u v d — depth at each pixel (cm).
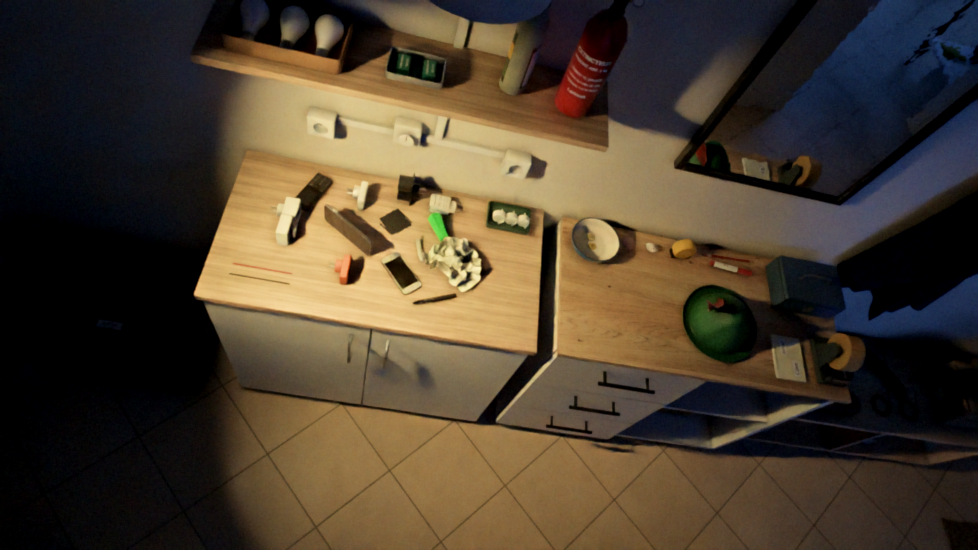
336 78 121.4
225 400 219.4
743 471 250.4
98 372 206.5
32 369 210.1
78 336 193.9
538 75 134.5
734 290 185.7
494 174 171.9
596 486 234.2
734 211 177.1
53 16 136.0
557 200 180.0
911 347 241.4
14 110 165.4
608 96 142.8
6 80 155.3
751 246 192.1
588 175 168.7
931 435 223.6
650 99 142.5
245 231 159.4
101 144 175.4
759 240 188.9
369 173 176.5
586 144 128.7
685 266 185.9
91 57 145.9
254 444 214.6
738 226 183.4
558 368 172.0
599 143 128.8
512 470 230.1
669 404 203.7
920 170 155.1
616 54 115.8
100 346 194.0
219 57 117.5
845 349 170.2
